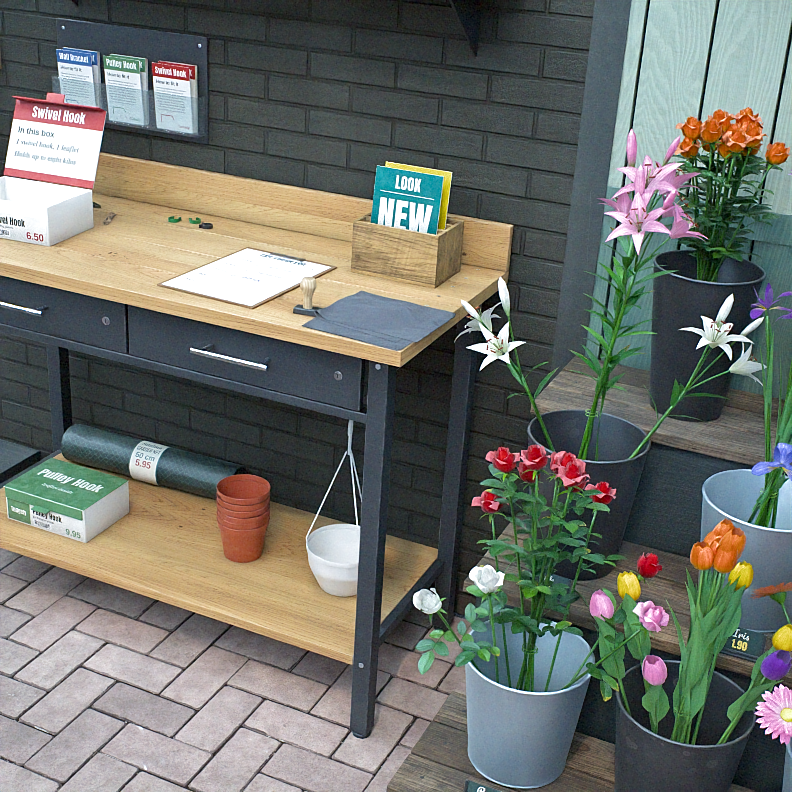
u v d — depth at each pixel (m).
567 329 2.598
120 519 2.923
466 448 2.734
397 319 2.246
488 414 2.756
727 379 2.295
